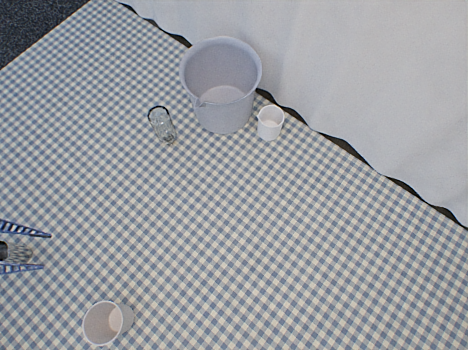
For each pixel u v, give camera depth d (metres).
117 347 0.757
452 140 0.674
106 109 1.004
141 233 0.857
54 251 0.842
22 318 0.782
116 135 0.969
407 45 0.586
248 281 0.809
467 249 0.832
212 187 0.903
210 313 0.782
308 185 0.902
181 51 1.087
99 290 0.804
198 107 0.780
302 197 0.889
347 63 0.685
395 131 0.758
